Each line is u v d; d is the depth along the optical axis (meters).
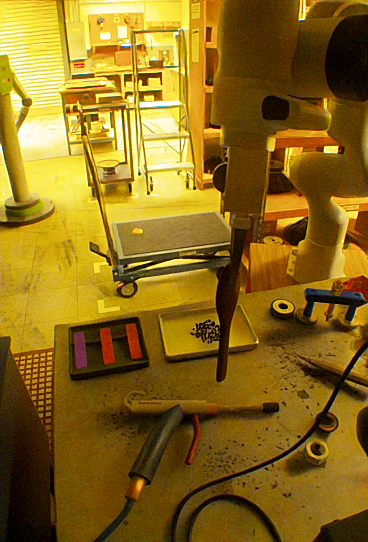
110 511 0.411
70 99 4.921
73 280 2.365
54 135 5.652
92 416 0.525
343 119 0.818
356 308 0.721
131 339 0.642
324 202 0.952
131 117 6.621
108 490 0.433
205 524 0.399
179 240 2.143
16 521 0.452
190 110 3.510
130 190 3.509
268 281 1.124
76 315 2.082
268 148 0.394
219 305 0.474
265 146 0.391
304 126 0.349
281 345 0.642
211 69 3.363
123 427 0.511
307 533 0.384
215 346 0.638
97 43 6.612
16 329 1.982
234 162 0.387
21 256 2.617
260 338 0.658
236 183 0.393
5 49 6.379
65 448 0.481
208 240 2.140
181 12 6.820
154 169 3.357
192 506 0.417
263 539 0.382
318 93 0.422
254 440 0.491
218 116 0.385
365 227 2.533
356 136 0.833
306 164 0.921
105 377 0.587
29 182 3.888
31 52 6.543
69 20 6.383
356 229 2.628
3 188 3.771
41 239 2.821
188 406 0.512
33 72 6.761
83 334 0.645
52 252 2.657
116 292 2.258
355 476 0.439
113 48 6.901
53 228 2.970
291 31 0.347
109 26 6.648
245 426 0.511
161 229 2.257
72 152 4.789
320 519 0.397
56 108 7.254
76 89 4.247
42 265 2.515
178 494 0.430
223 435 0.499
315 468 0.452
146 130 5.717
